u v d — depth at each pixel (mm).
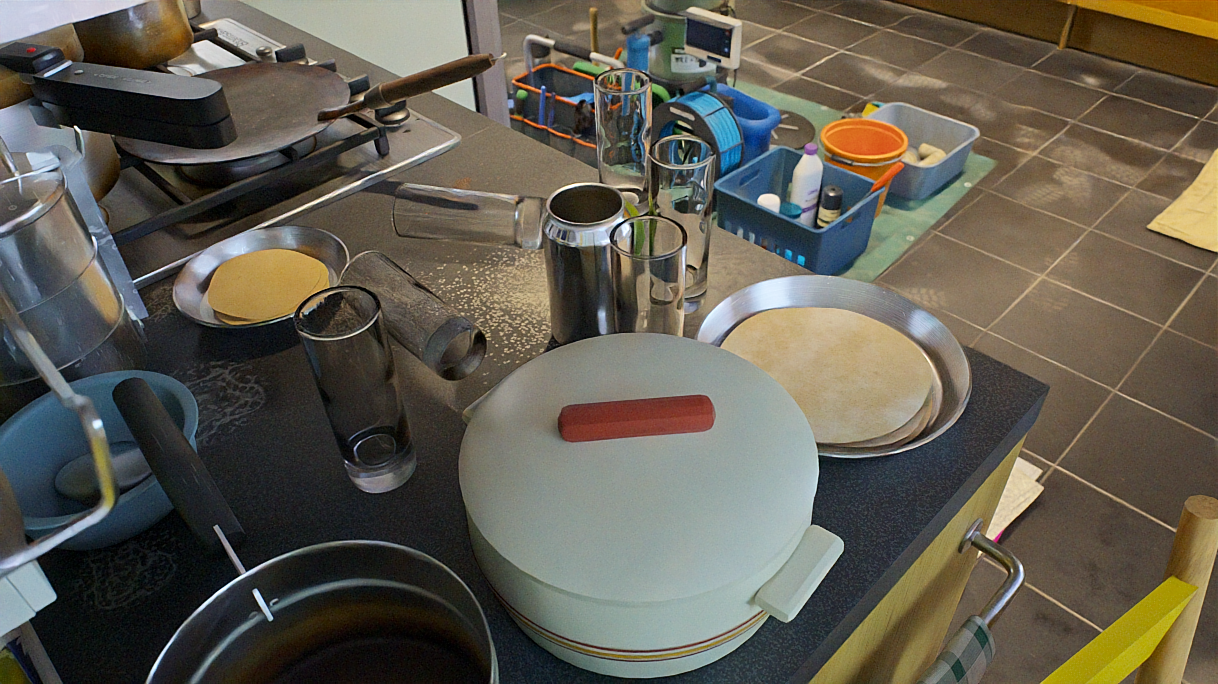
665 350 530
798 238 2164
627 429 462
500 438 480
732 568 419
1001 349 2042
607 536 426
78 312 601
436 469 599
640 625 425
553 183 890
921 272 2283
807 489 454
